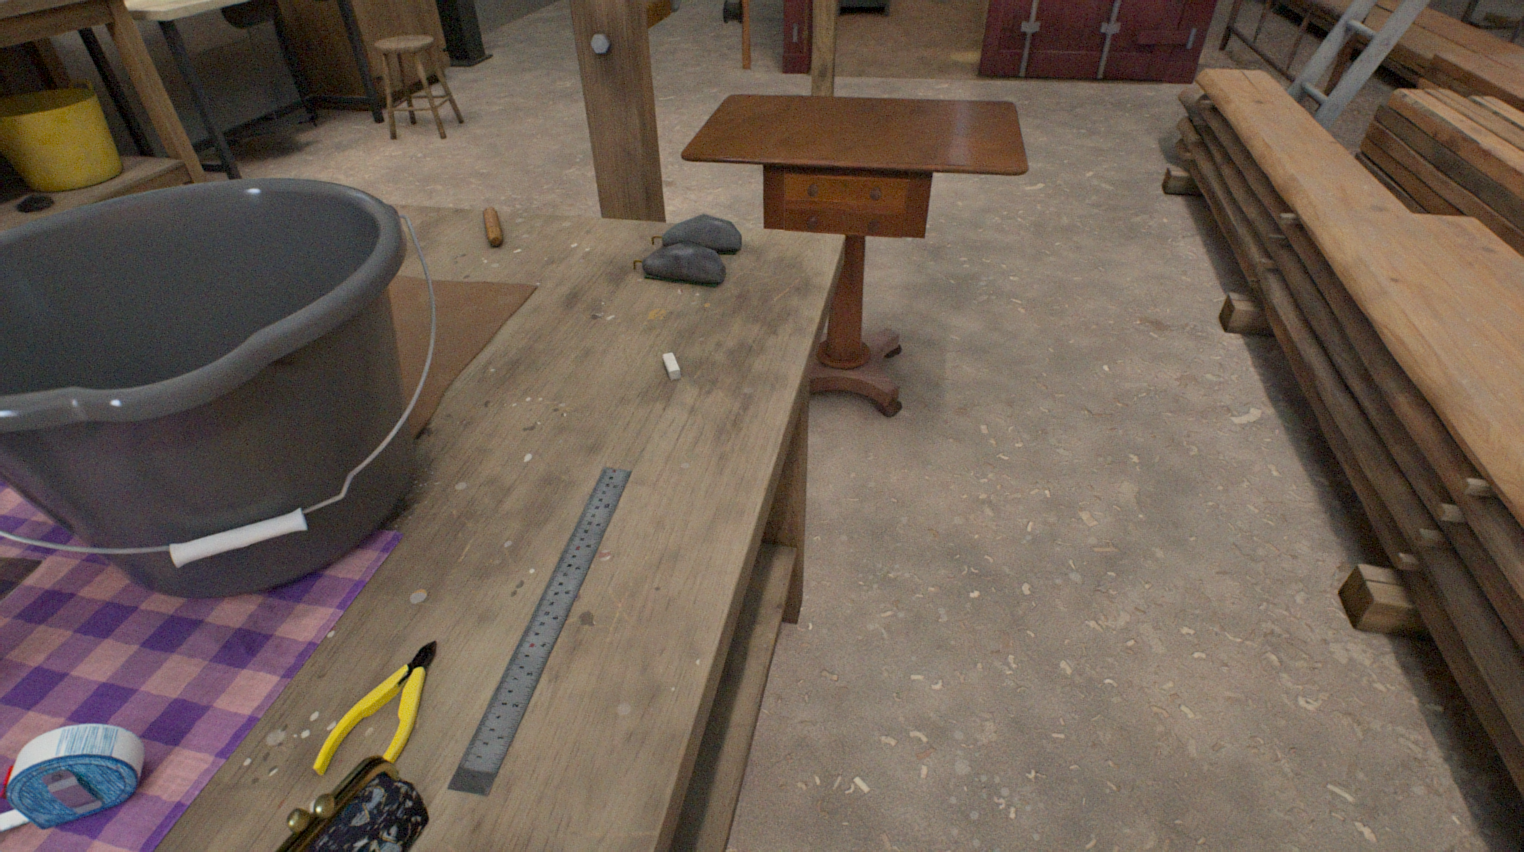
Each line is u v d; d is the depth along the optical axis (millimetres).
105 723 534
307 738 521
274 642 583
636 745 510
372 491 628
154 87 3136
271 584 603
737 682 1195
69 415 426
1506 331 1563
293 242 697
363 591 622
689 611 596
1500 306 1640
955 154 1609
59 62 3209
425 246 1147
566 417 799
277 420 518
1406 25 3035
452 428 791
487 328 947
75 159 2985
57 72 3207
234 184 675
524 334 935
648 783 489
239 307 721
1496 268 2093
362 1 4305
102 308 660
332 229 678
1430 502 1434
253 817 480
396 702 541
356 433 586
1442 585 1361
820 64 3659
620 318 959
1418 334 1570
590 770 497
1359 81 3181
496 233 1127
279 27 4198
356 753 512
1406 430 1558
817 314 951
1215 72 3168
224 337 727
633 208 1473
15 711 544
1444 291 1698
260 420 509
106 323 664
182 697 548
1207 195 2943
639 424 786
